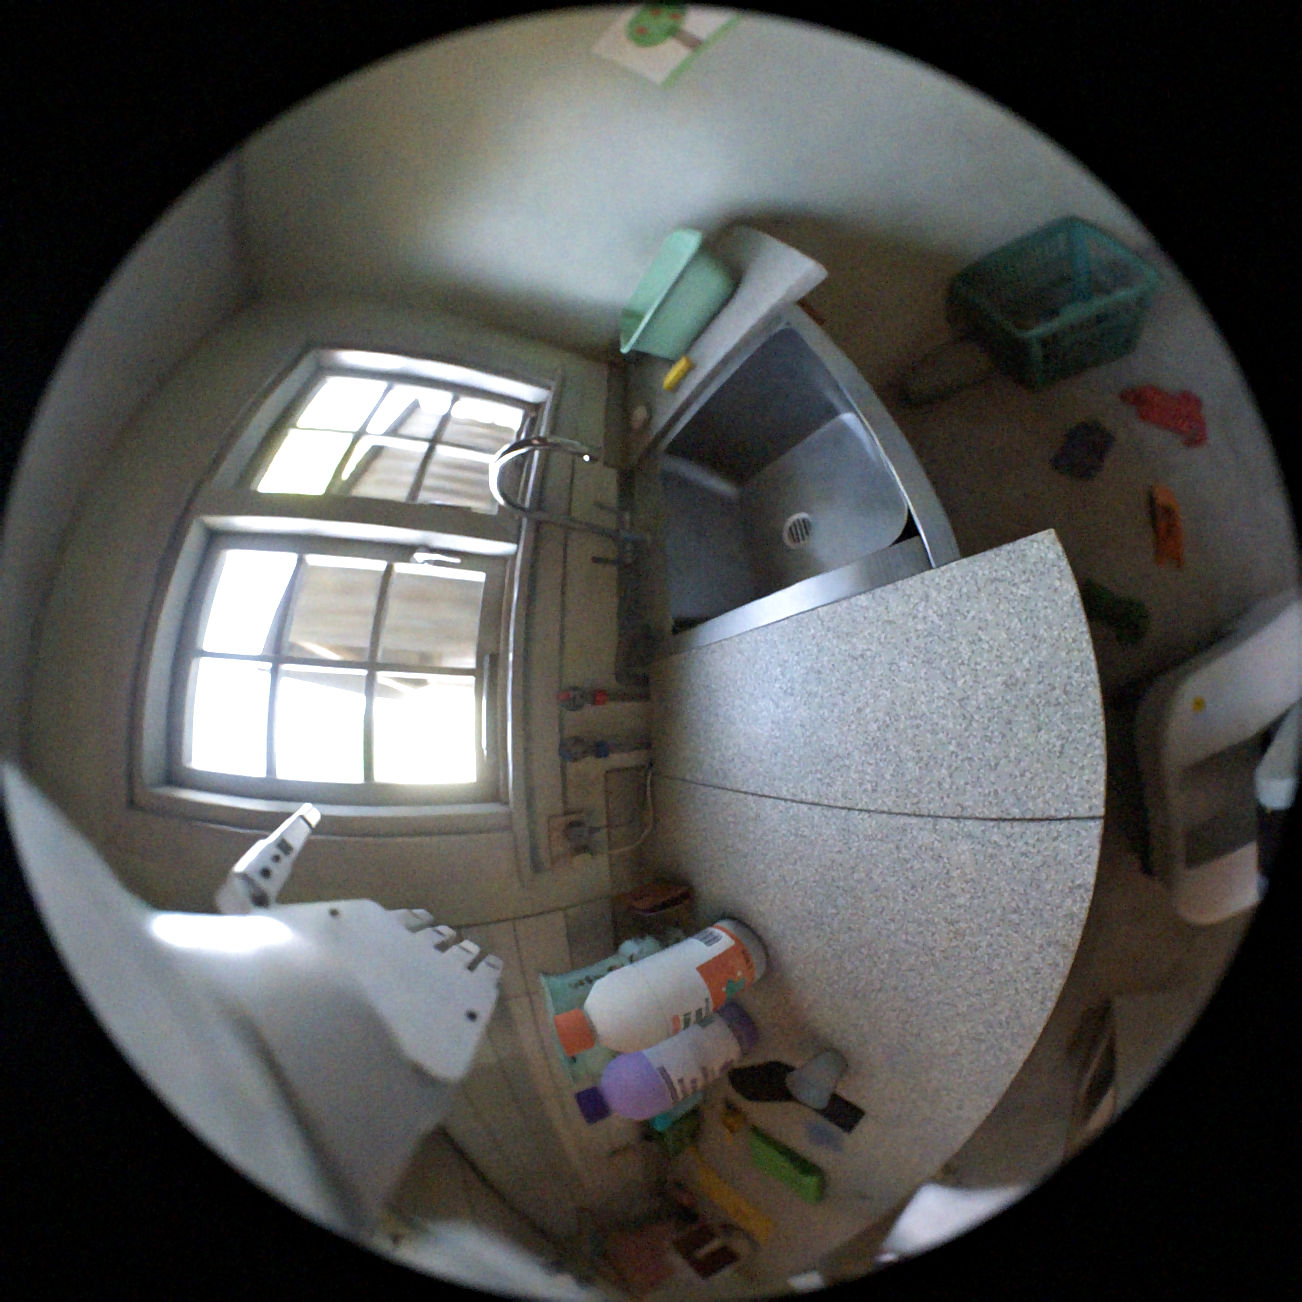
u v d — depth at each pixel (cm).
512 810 45.1
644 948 36.6
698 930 38.7
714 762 41.0
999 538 55.9
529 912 42.9
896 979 14.5
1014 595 13.3
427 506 47.3
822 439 52.6
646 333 46.3
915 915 15.7
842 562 51.1
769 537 67.1
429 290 43.1
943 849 15.7
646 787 56.0
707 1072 18.5
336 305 31.3
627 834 55.2
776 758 32.3
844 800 24.5
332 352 34.2
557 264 46.2
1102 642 30.7
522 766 46.0
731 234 35.4
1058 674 10.4
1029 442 40.6
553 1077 30.4
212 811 17.3
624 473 74.0
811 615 29.8
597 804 55.1
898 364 68.1
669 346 50.3
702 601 61.5
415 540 48.6
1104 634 30.1
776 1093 16.7
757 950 27.3
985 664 15.3
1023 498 47.0
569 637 59.2
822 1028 17.7
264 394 24.7
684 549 62.2
